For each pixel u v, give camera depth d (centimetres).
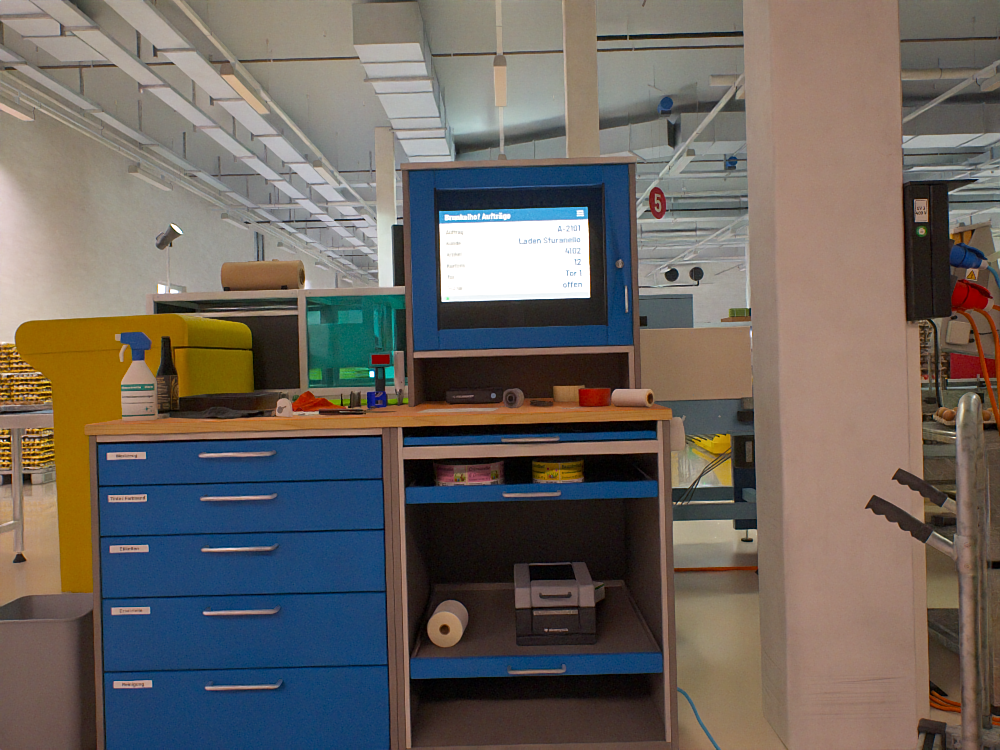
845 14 219.3
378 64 1051.9
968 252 220.9
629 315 248.6
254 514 209.8
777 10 219.5
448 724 222.3
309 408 241.4
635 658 209.3
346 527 209.6
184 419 218.8
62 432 326.1
